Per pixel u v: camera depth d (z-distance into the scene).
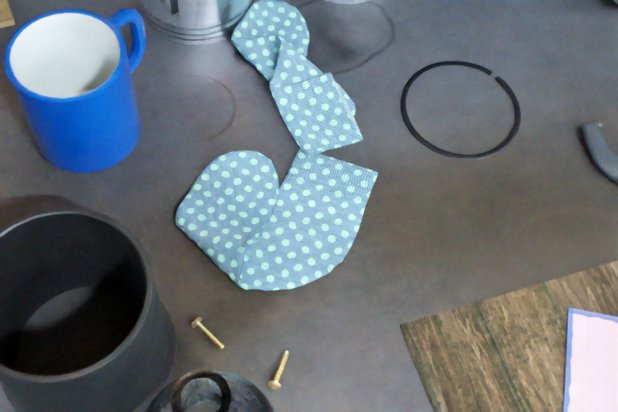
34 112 0.569
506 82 0.702
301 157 0.651
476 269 0.616
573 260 0.625
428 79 0.699
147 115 0.664
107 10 0.713
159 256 0.606
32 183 0.628
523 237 0.632
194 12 0.665
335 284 0.604
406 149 0.664
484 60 0.712
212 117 0.667
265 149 0.655
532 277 0.616
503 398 0.569
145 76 0.682
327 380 0.569
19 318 0.560
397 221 0.632
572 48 0.725
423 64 0.706
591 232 0.638
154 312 0.488
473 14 0.736
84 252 0.543
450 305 0.601
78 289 0.589
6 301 0.531
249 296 0.595
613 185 0.659
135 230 0.614
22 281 0.538
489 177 0.656
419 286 0.607
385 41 0.715
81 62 0.635
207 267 0.604
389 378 0.572
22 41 0.581
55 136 0.588
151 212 0.622
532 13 0.741
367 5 0.734
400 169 0.654
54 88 0.646
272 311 0.591
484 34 0.726
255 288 0.593
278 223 0.621
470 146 0.669
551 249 0.628
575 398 0.571
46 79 0.631
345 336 0.585
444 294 0.605
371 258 0.615
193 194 0.628
